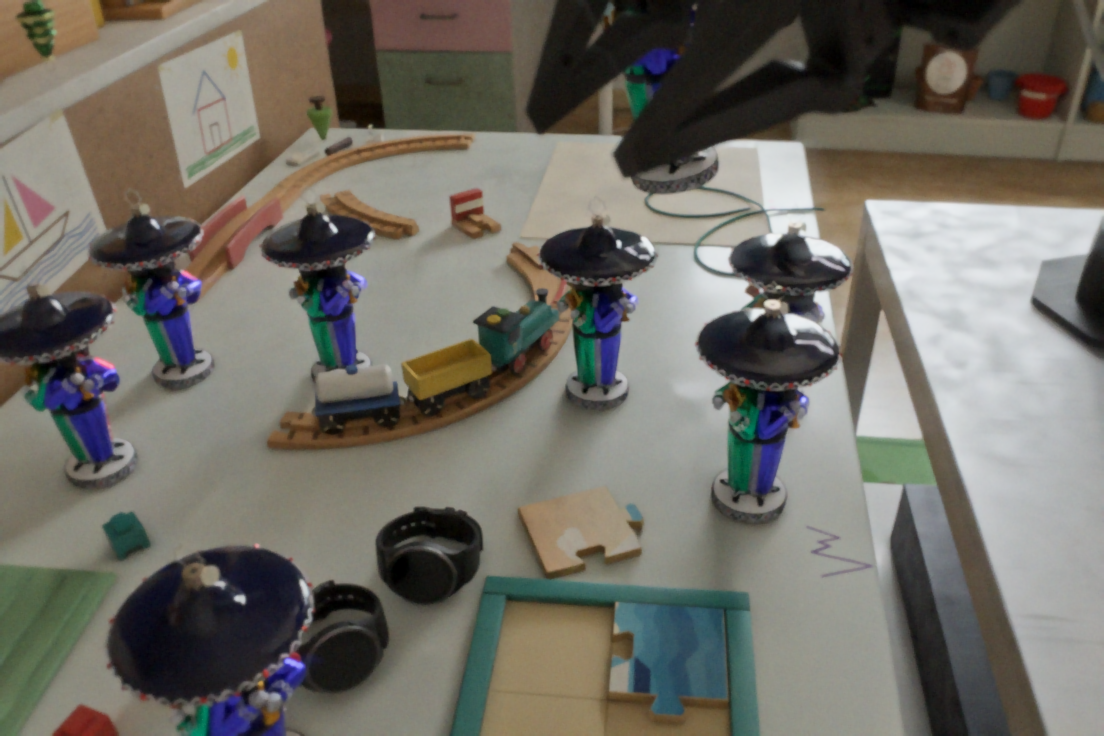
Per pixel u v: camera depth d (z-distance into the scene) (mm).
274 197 1137
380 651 550
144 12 1094
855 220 2416
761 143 1292
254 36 1238
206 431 762
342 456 730
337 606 591
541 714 522
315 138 1361
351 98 3366
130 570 630
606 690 534
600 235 701
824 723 515
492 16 2538
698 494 681
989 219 1048
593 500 667
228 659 393
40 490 703
